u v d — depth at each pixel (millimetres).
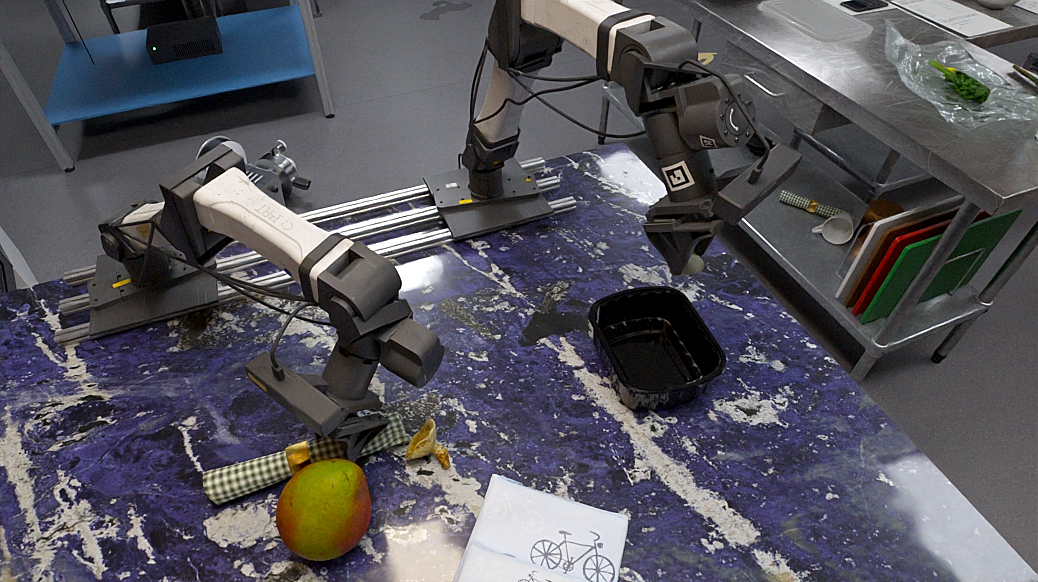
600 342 862
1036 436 1835
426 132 3064
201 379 897
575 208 1168
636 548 722
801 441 821
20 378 899
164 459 806
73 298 987
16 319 982
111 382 894
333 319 663
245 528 741
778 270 2356
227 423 845
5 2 4422
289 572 704
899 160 2358
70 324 974
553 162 1284
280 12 3574
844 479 781
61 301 982
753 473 789
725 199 599
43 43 3886
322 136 3046
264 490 775
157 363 918
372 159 2899
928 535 728
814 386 883
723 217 613
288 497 652
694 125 610
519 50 812
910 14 1874
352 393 713
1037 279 2316
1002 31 1794
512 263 1069
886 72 1595
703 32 3900
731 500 763
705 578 697
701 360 893
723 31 1851
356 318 637
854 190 2716
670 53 627
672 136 655
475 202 1132
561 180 1239
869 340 1726
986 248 1739
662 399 834
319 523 638
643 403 839
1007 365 2027
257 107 3256
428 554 719
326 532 644
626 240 1110
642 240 1110
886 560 708
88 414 855
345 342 665
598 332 870
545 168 1269
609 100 2744
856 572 699
